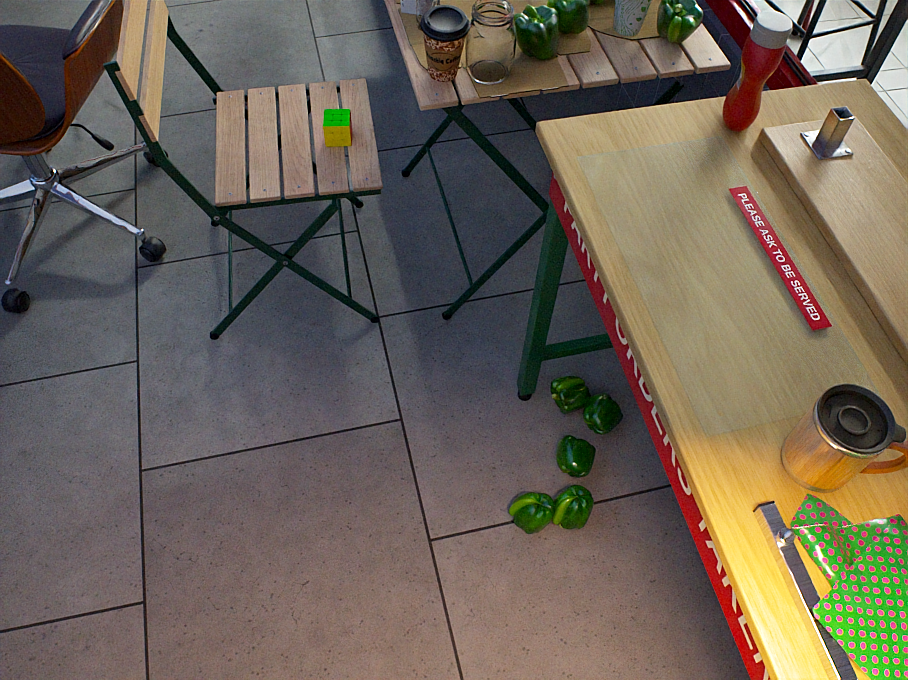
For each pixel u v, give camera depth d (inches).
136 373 73.47
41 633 59.95
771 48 42.81
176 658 59.30
